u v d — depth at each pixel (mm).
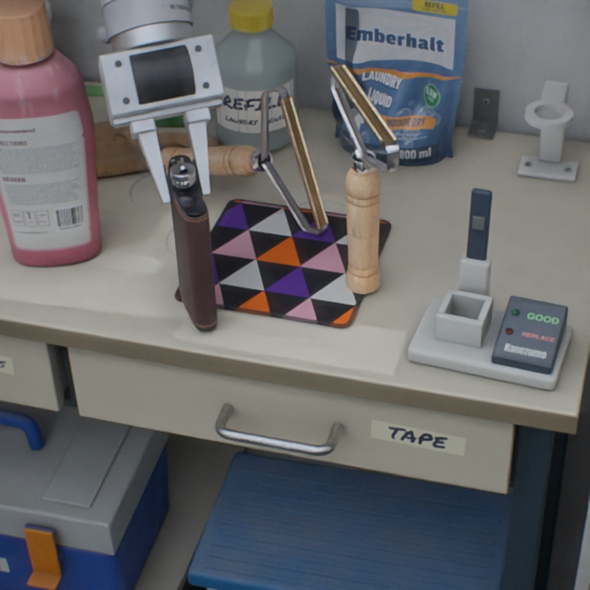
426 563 1500
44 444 1589
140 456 1575
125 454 1577
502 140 1444
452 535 1530
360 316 1214
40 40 1143
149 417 1270
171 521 1719
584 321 1201
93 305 1236
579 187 1370
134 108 1128
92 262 1289
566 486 1776
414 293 1239
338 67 1177
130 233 1325
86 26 1543
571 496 1785
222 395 1225
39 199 1230
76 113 1187
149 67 1112
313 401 1197
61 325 1215
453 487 1590
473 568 1492
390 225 1318
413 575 1486
